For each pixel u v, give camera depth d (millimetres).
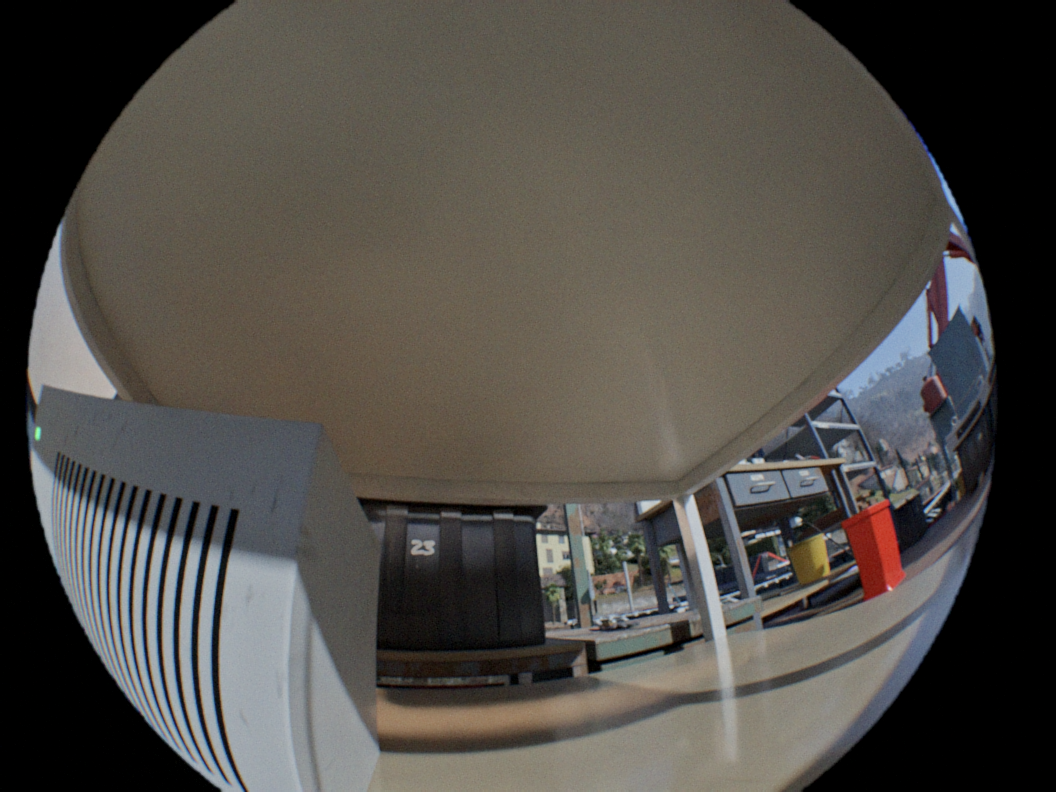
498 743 255
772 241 326
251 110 181
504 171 273
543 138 249
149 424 111
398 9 142
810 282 372
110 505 82
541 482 863
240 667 74
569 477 850
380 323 410
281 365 451
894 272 330
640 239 335
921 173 146
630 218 315
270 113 191
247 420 129
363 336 424
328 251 319
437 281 368
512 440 672
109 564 67
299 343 421
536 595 848
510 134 245
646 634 767
